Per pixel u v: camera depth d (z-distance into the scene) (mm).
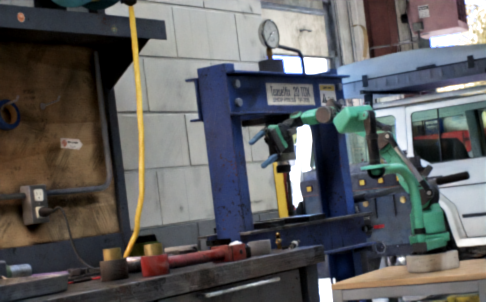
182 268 2900
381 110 9824
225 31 4332
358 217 4094
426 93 10849
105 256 2743
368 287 2970
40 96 3422
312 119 3290
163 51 3998
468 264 3131
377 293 2959
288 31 12083
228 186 3543
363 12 14088
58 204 3428
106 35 3341
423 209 3092
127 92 3809
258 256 3039
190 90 4100
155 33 3530
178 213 3956
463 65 9632
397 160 3141
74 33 3356
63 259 3405
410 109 9653
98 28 3312
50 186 3410
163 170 3922
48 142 3426
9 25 3018
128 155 3775
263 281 2970
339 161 4123
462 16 13794
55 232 3403
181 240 3949
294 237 3726
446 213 9340
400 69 9970
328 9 12876
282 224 3598
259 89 3666
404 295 2922
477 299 8412
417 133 14540
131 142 3796
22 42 3388
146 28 3496
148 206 3825
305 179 6785
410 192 2962
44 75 3447
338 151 4069
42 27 3120
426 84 10048
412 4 13632
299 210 6748
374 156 2812
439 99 9479
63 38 3424
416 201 2956
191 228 4004
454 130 13764
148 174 3846
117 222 3638
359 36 13948
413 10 13628
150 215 3828
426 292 2893
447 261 3047
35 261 3310
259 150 4421
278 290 3093
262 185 4408
